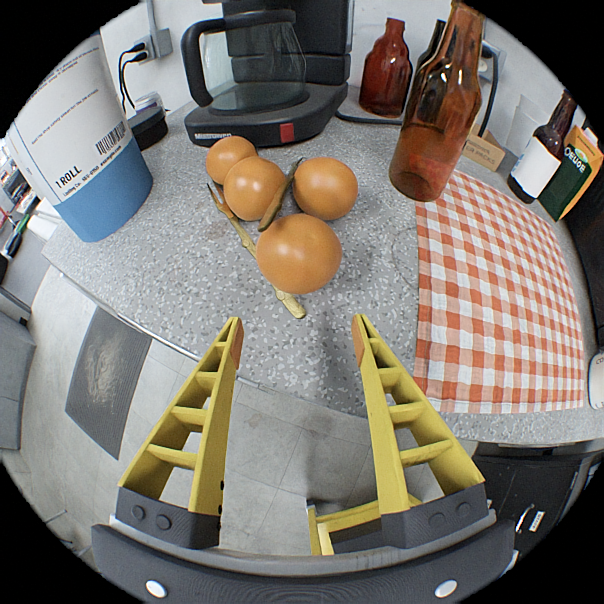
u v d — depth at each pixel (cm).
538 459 44.2
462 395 13.5
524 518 26.1
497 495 48.9
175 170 23.1
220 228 19.0
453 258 18.0
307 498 79.0
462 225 19.8
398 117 30.5
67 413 83.5
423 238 18.7
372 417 7.4
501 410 12.7
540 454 72.7
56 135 7.3
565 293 17.1
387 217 19.8
